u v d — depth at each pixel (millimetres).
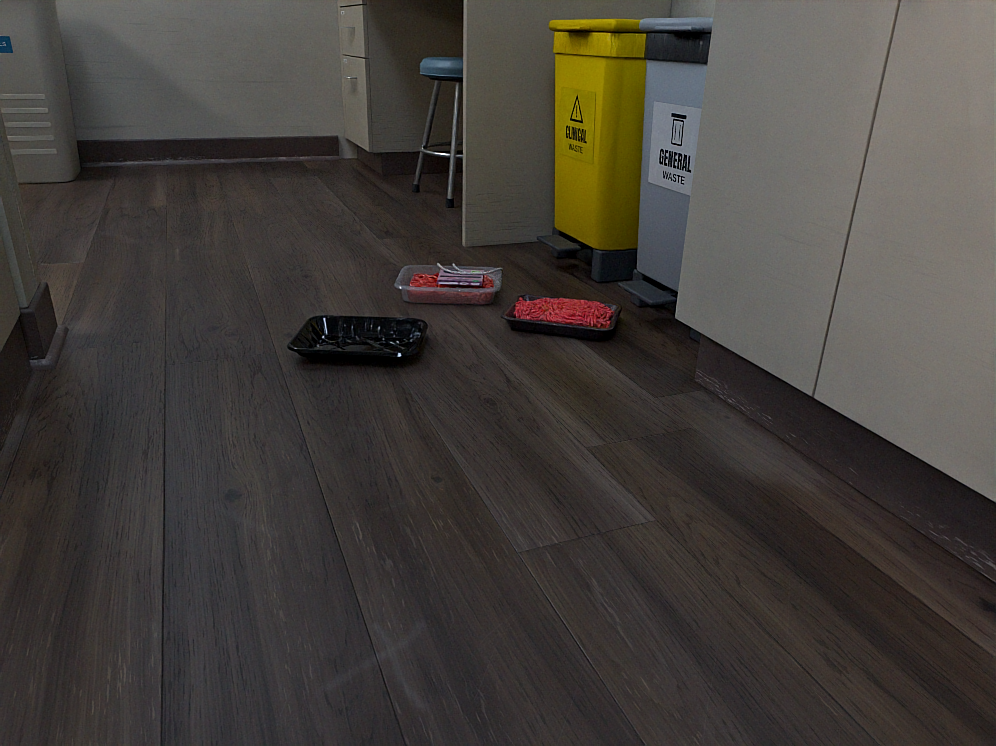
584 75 1643
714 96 1045
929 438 797
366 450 1022
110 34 2872
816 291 917
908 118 770
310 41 3140
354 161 3303
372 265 1835
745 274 1033
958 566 827
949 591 789
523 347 1377
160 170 2963
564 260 1924
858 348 869
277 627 715
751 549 845
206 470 964
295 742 600
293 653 685
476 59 1836
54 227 2090
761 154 974
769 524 890
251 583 770
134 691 641
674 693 655
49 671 658
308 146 3289
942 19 723
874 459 931
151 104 3013
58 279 1667
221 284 1666
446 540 845
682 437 1080
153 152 3073
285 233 2100
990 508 796
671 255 1449
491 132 1922
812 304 926
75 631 703
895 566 824
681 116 1345
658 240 1482
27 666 663
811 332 934
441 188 2779
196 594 753
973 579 808
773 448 1058
